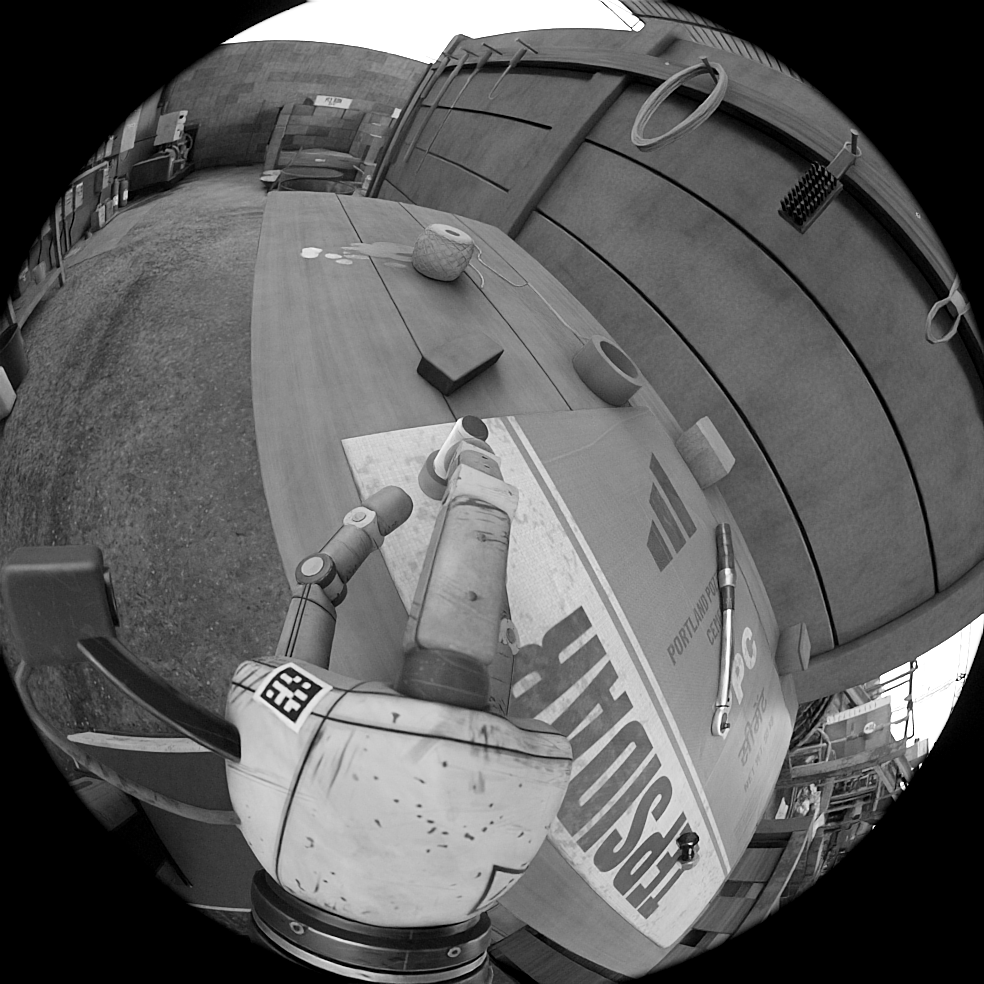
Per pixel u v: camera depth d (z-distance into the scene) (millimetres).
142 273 856
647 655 243
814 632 412
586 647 221
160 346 830
